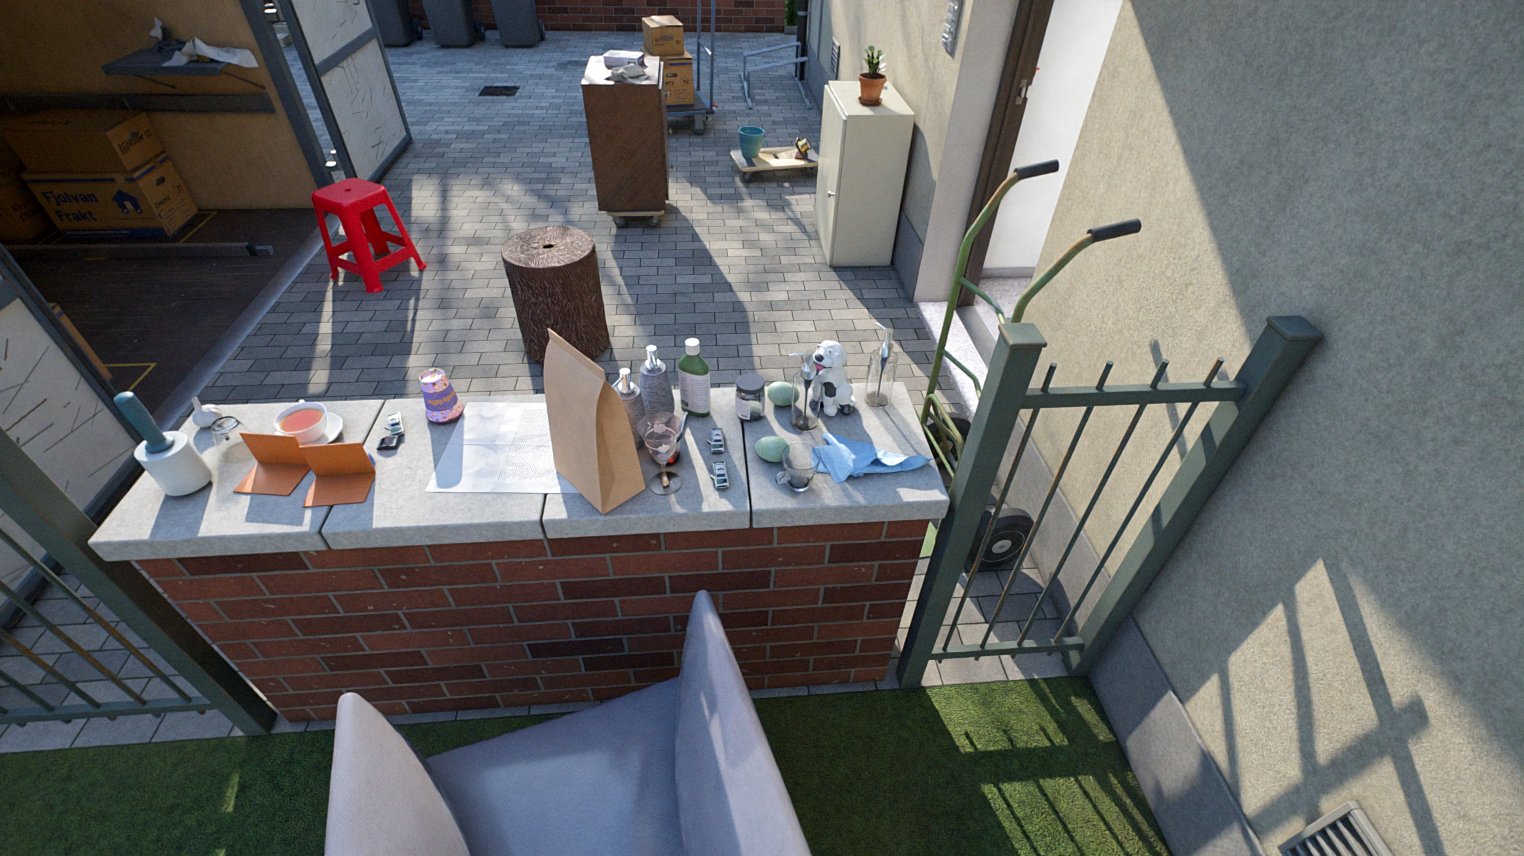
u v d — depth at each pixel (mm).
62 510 1297
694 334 3362
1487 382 988
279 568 1459
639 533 1441
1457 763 1049
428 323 3374
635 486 1440
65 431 2282
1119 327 1852
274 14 3617
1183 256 1596
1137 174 1750
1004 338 1212
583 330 3061
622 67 3727
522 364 3144
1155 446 1723
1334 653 1249
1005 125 2989
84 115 3692
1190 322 1582
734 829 1091
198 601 1508
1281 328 1248
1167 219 1645
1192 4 1535
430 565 1496
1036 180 3503
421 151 5054
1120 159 1817
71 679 1970
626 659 1824
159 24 3518
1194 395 1337
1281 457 1347
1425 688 1092
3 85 3709
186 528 1349
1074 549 2104
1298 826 1343
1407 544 1111
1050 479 2234
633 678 1894
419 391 2980
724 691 1233
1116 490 1896
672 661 1852
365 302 3501
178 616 1567
